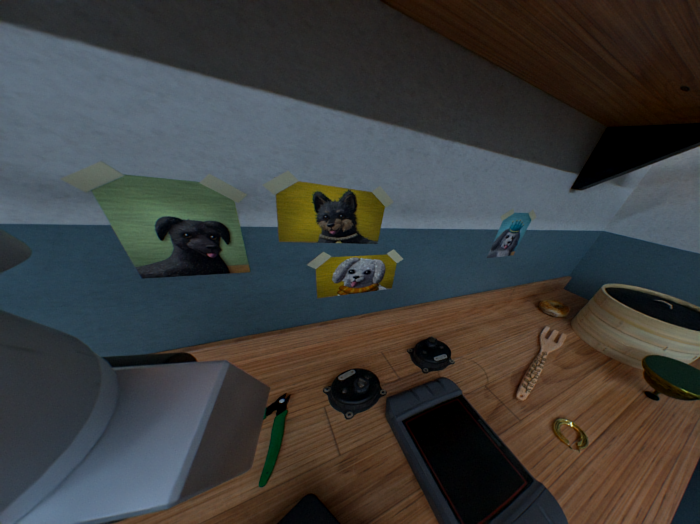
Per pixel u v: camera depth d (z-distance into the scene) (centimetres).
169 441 6.5
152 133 20.6
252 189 26.5
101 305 26.6
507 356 51.4
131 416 6.7
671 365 44.3
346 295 43.2
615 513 28.1
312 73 23.0
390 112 28.2
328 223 33.0
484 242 53.0
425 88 28.4
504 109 35.0
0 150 17.6
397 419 31.7
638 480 31.9
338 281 40.2
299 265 35.1
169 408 7.0
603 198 66.5
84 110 18.3
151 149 21.1
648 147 43.7
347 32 22.4
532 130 39.9
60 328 26.1
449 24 23.6
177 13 17.6
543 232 62.5
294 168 27.2
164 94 19.6
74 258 23.2
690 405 45.9
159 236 25.1
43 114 17.6
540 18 20.9
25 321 5.6
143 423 6.7
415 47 25.5
